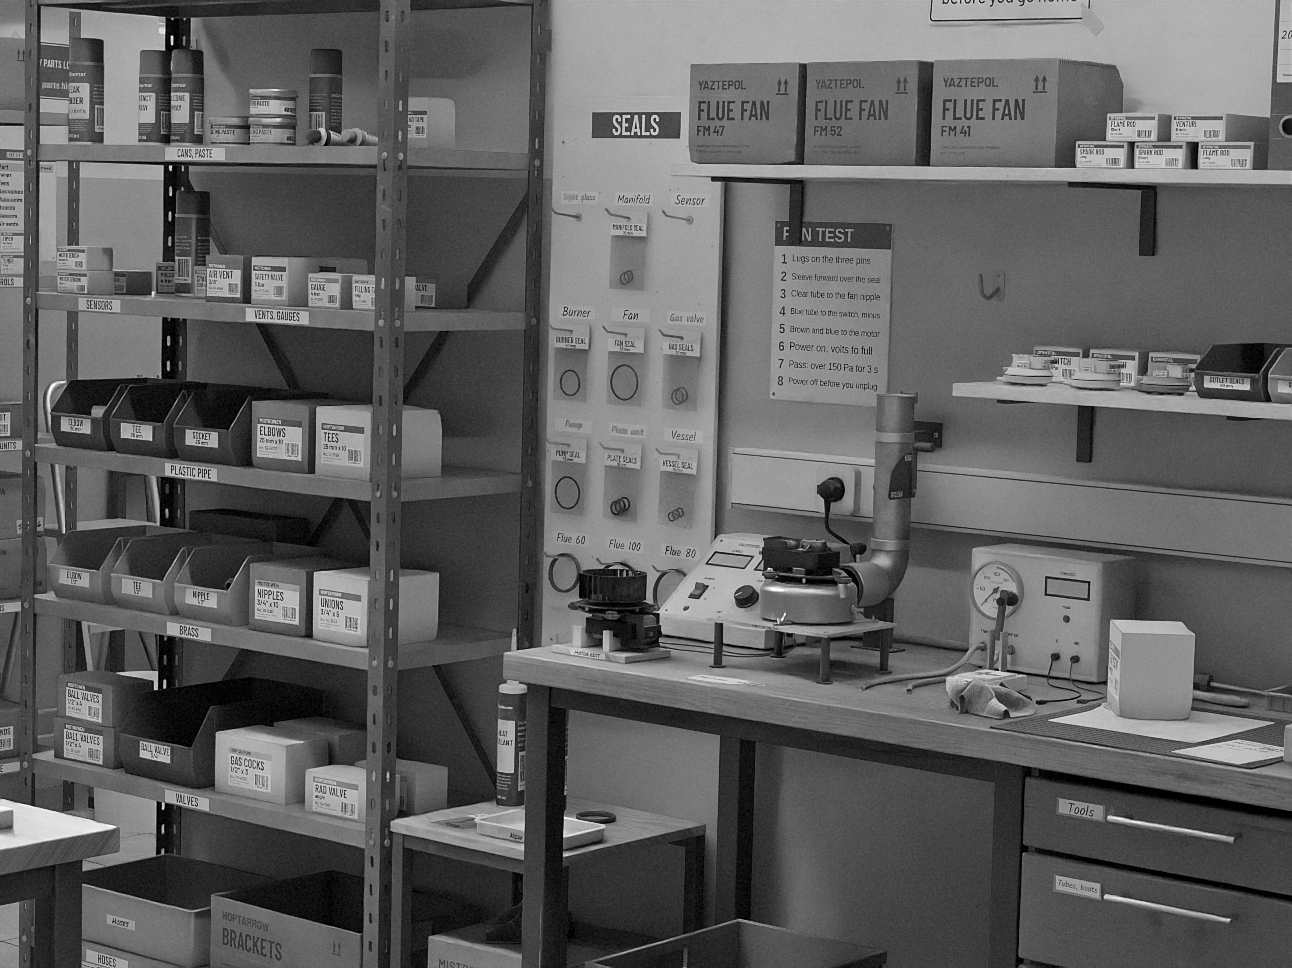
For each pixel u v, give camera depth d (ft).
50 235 25.556
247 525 18.158
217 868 18.675
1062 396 13.685
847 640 15.353
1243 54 13.959
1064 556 14.183
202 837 19.170
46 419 24.395
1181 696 13.004
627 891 16.786
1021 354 14.153
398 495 16.109
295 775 16.984
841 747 13.469
